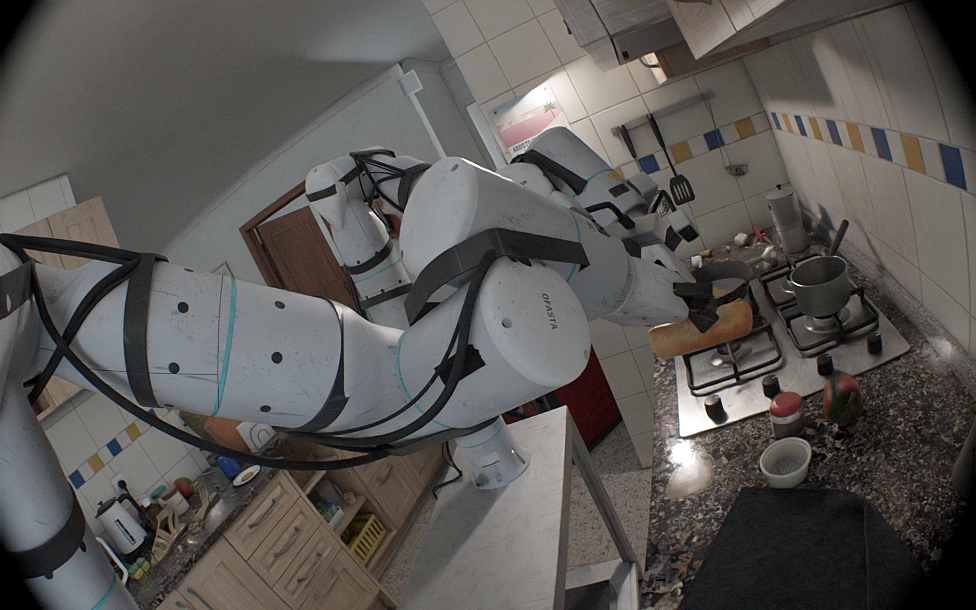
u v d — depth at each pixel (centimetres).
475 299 32.1
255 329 30.2
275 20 170.8
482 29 158.2
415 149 354.3
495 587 79.5
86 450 140.8
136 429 167.6
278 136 357.4
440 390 35.7
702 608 47.3
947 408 45.3
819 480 54.6
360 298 582.1
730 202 155.6
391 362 38.9
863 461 51.4
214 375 28.2
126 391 25.7
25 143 111.5
